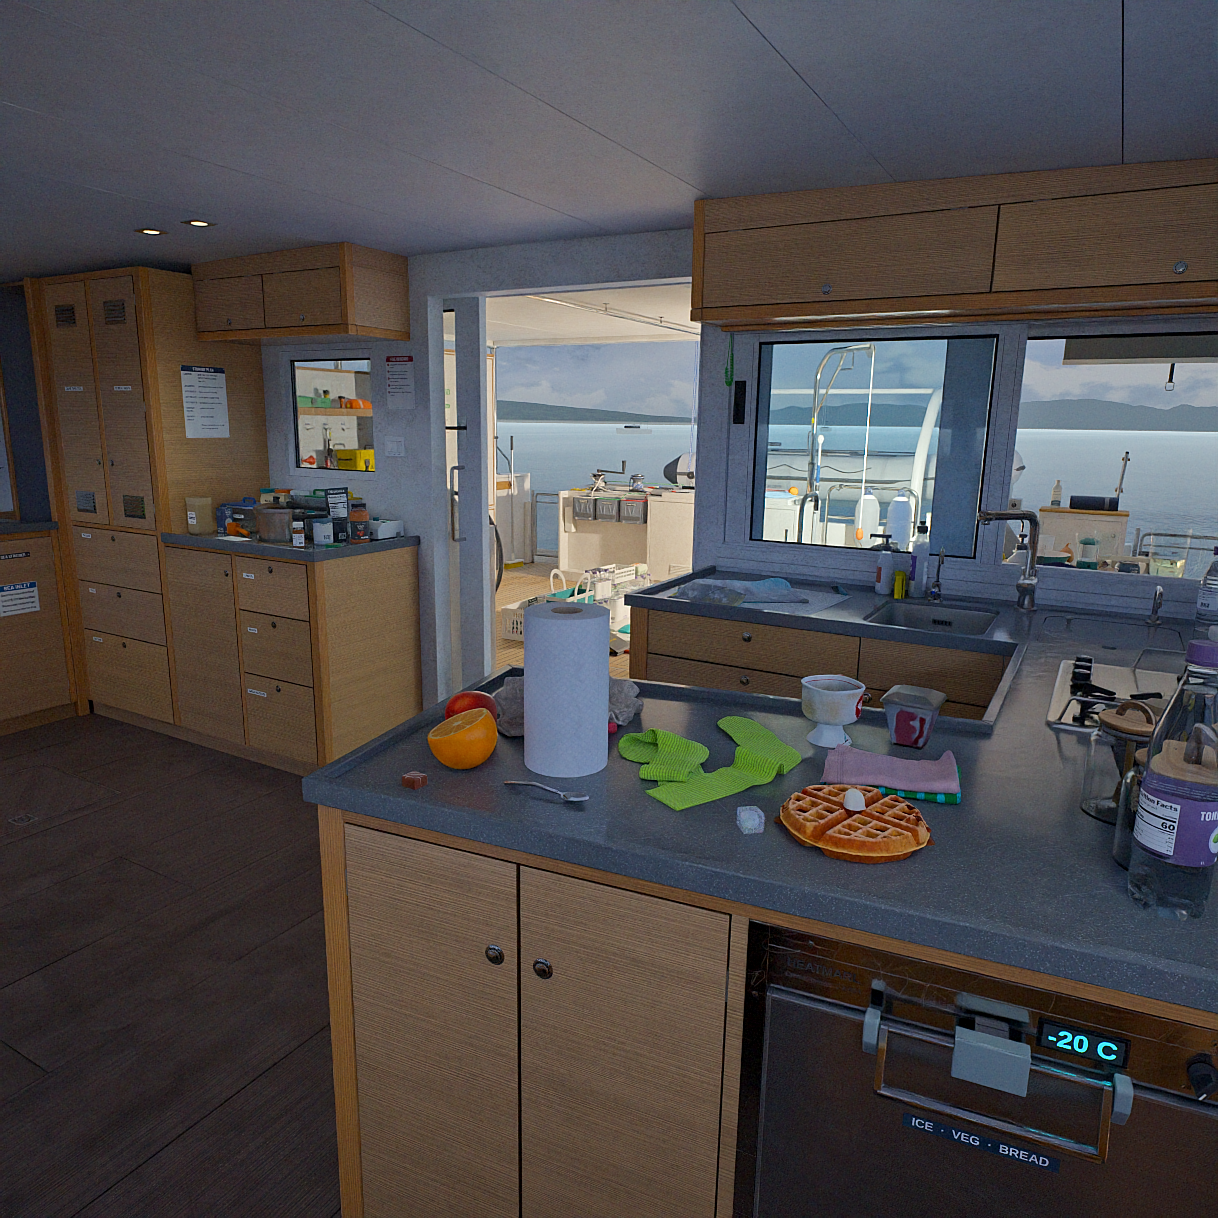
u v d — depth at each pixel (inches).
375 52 59.74
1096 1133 33.65
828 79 61.48
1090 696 63.08
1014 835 42.91
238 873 108.88
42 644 156.68
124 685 157.40
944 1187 36.59
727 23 53.32
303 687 132.98
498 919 43.99
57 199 102.74
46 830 119.28
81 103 71.36
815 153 78.91
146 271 136.25
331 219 111.79
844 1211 38.71
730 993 39.45
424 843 44.99
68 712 163.31
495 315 237.60
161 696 152.20
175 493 144.93
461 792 46.84
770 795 47.08
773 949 38.11
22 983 87.26
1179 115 65.16
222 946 93.86
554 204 101.76
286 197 100.97
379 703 142.07
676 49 57.47
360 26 55.71
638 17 53.01
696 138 75.93
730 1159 41.14
